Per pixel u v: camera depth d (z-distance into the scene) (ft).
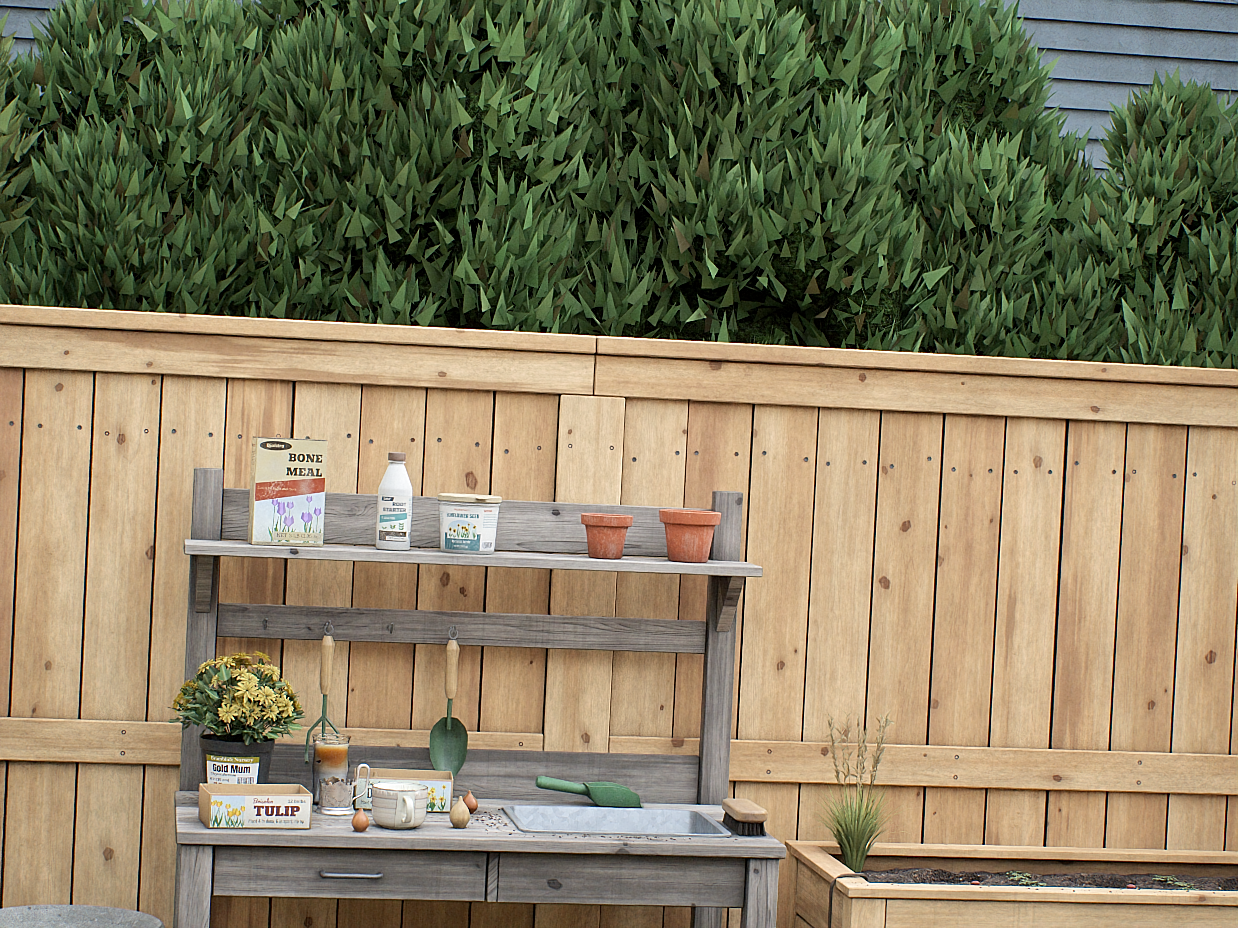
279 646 20.036
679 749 20.451
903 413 20.687
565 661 20.299
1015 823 20.916
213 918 20.026
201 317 19.785
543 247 22.928
